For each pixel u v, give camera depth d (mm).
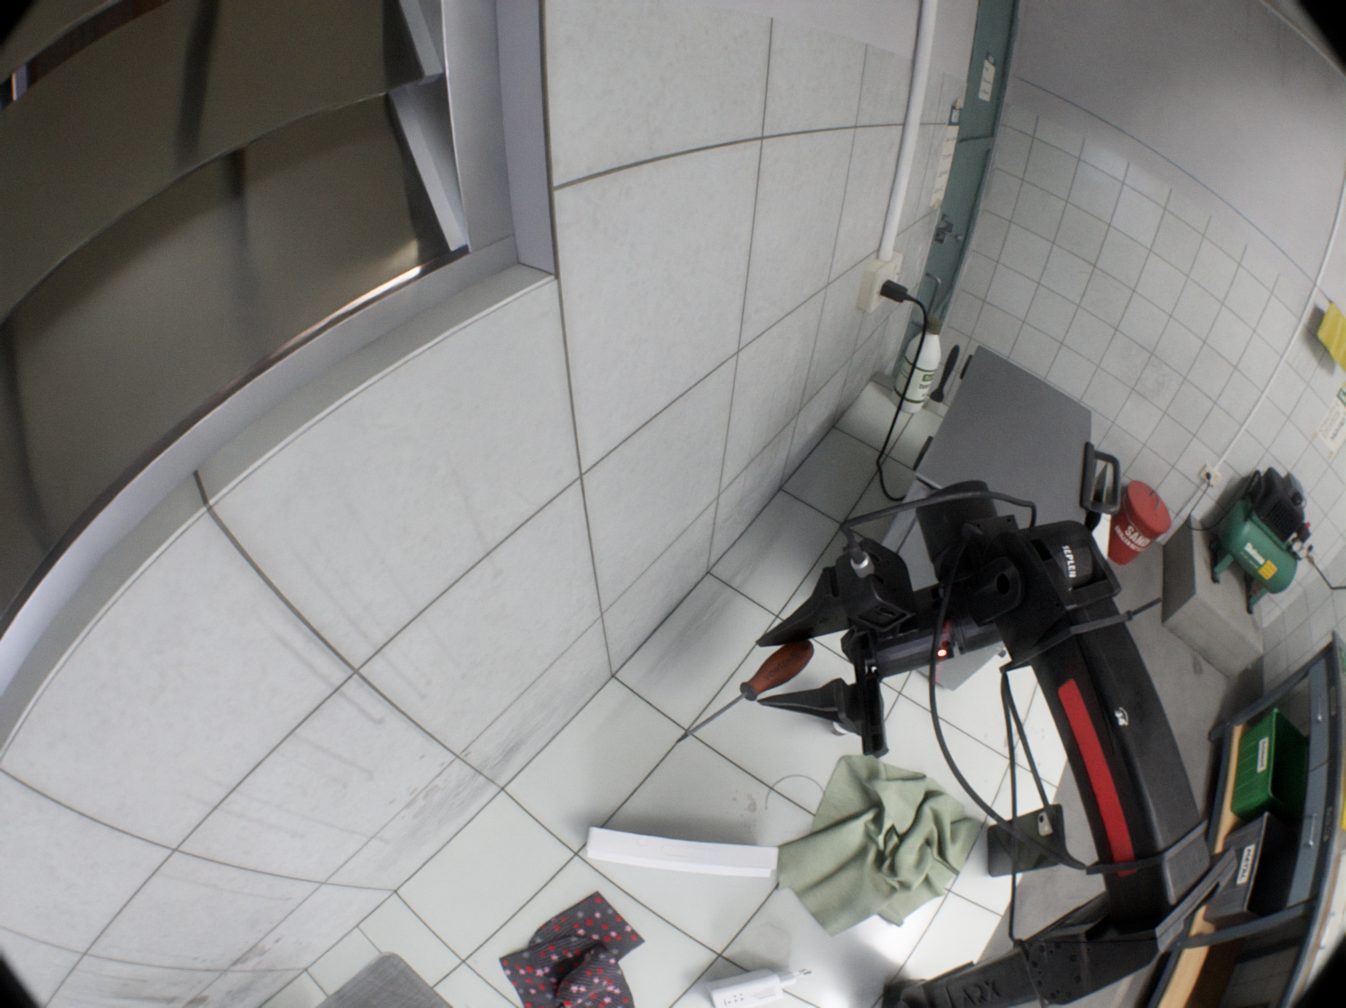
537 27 158
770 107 309
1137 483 1659
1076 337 1701
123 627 127
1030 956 170
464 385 245
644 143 246
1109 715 182
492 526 318
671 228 307
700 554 686
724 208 339
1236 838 664
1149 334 1428
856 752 578
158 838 152
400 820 386
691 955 420
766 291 460
